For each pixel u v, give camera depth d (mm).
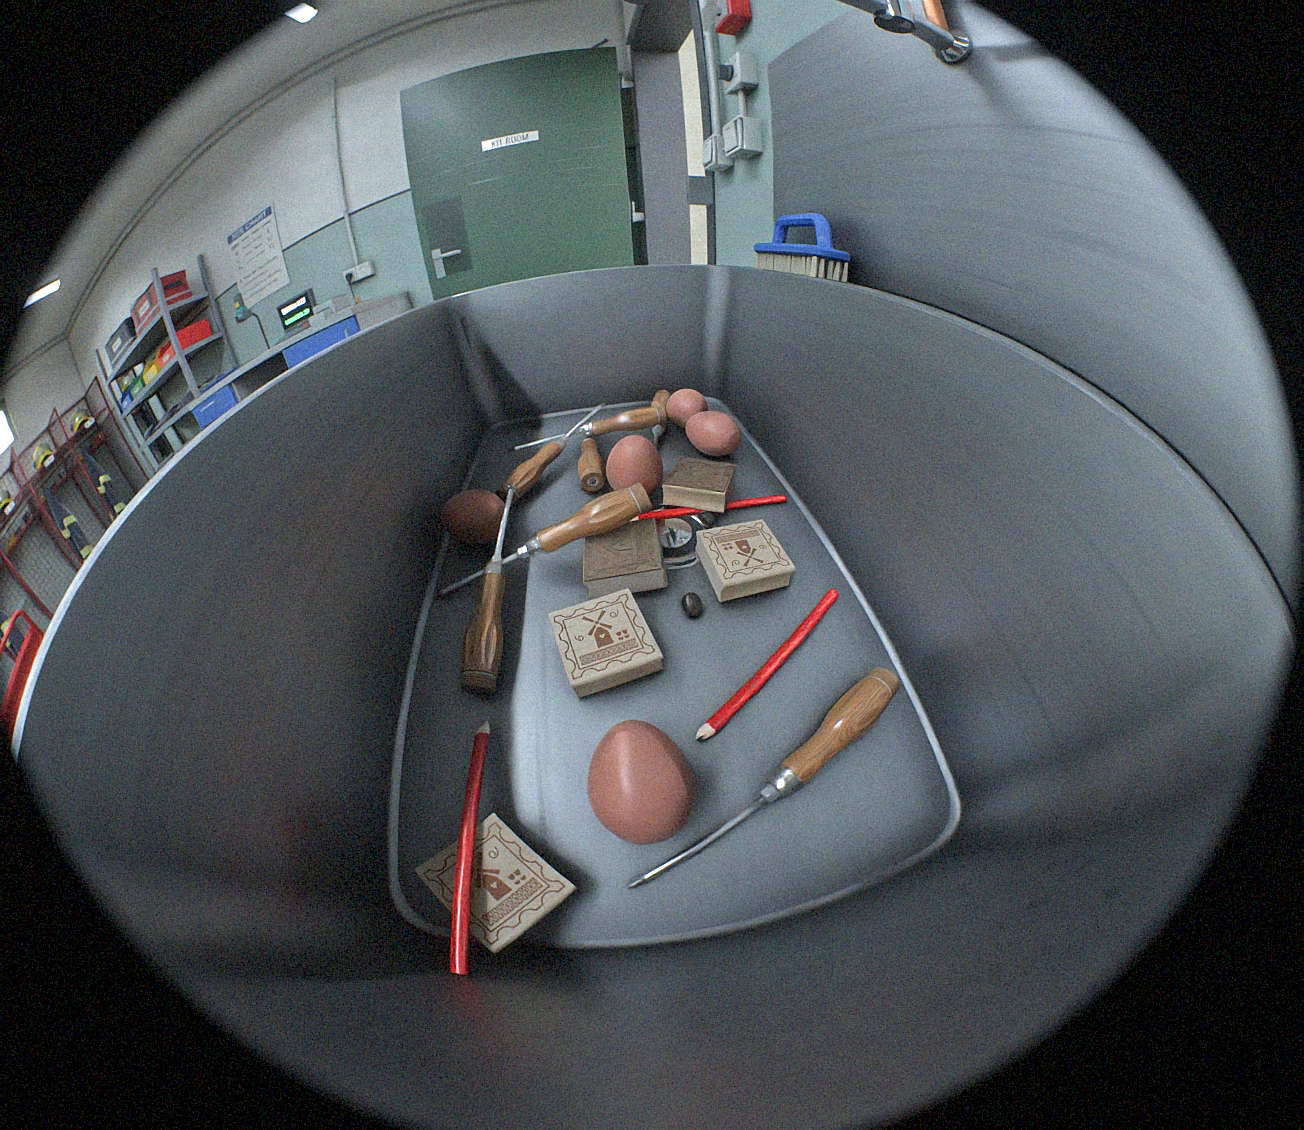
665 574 309
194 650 80
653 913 136
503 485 396
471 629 254
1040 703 109
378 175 849
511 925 108
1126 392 74
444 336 409
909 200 172
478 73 481
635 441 345
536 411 577
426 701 242
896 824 154
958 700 175
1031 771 102
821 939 85
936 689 197
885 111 111
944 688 189
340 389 211
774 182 346
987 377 133
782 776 179
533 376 533
